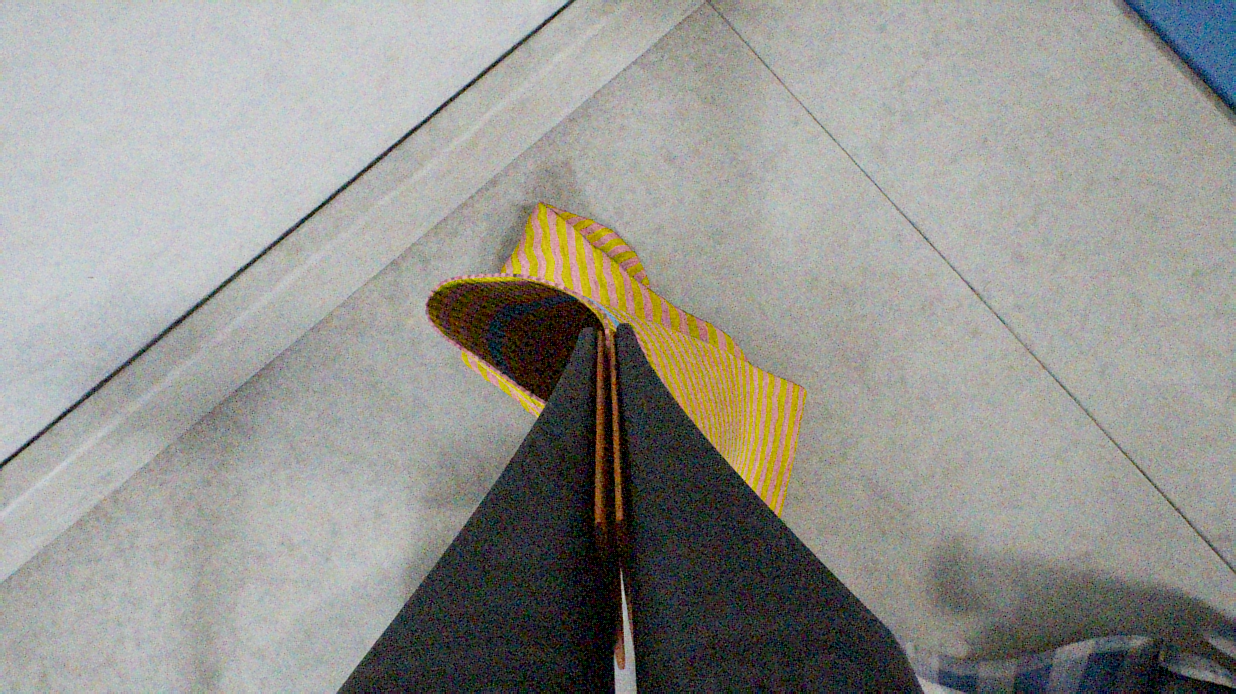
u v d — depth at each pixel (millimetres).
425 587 64
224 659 293
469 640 56
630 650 293
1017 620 293
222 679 292
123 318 235
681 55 316
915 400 302
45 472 251
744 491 72
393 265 308
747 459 264
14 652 293
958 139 312
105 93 162
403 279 307
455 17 228
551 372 206
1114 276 306
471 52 251
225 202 223
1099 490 298
